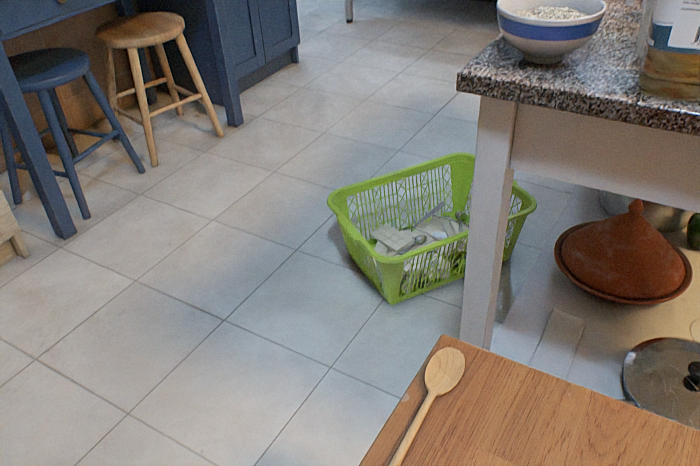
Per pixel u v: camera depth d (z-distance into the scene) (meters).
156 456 1.259
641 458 0.716
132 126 2.503
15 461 1.265
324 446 1.258
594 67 0.774
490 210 0.908
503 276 1.652
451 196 1.976
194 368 1.444
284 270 1.718
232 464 1.235
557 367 1.224
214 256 1.785
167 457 1.256
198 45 2.490
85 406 1.370
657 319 1.323
